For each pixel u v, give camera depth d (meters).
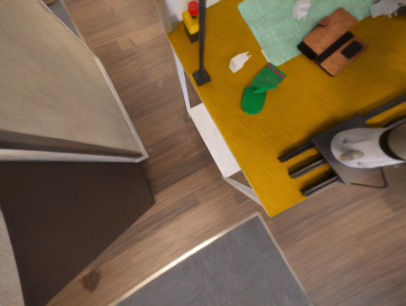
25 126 0.450
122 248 1.178
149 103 1.370
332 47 0.466
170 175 1.262
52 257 0.447
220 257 1.161
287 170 0.413
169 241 1.180
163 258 1.163
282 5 0.494
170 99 1.375
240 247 1.170
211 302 1.119
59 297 1.139
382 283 1.141
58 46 0.873
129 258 1.166
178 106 1.364
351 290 1.132
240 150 0.423
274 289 1.130
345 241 1.178
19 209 0.433
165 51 1.454
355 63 0.462
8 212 0.413
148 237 1.187
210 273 1.145
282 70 0.462
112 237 0.657
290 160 0.418
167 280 1.141
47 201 0.498
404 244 1.178
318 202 1.221
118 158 0.930
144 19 1.507
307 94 0.449
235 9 0.497
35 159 0.520
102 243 0.602
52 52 0.784
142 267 1.156
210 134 1.084
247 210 1.212
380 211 1.212
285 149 0.423
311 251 1.167
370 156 0.332
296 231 1.187
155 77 1.412
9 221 0.407
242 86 0.455
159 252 1.170
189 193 1.236
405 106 0.439
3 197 0.419
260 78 0.444
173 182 1.252
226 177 1.033
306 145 0.404
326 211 1.210
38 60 0.656
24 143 0.422
